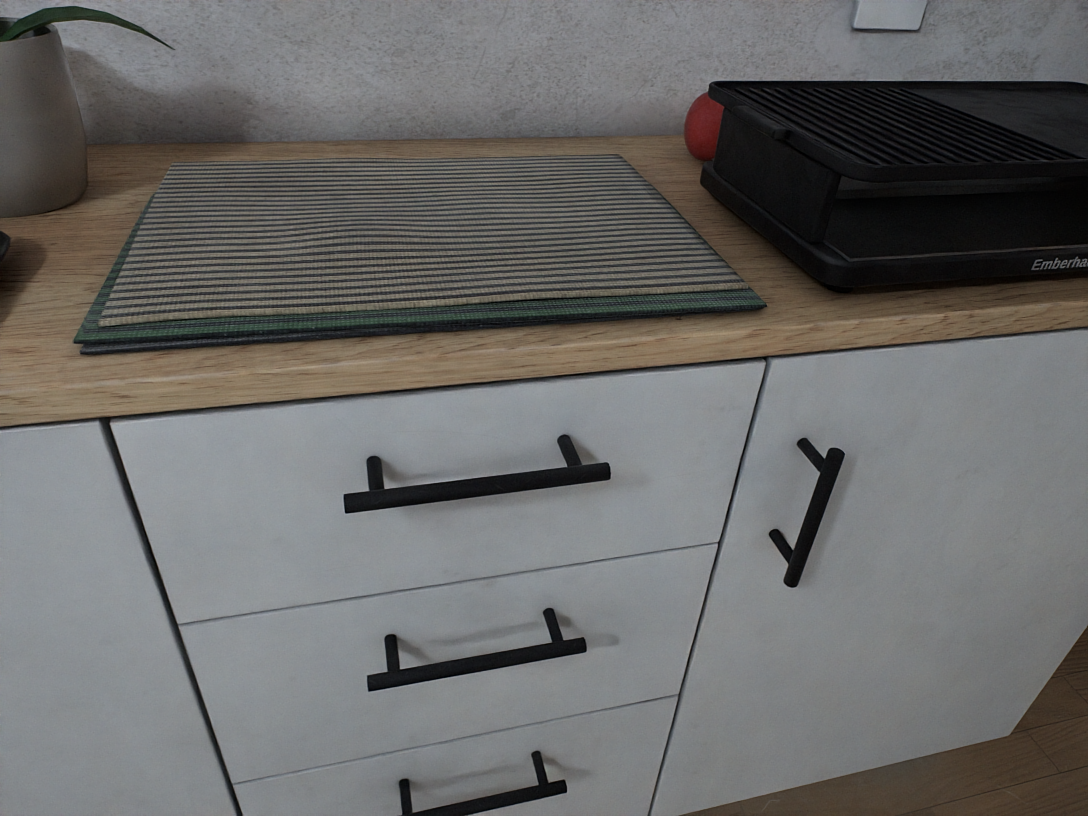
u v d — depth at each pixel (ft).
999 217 2.000
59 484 1.456
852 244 1.789
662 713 2.491
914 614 2.529
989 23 2.978
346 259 1.738
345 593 1.814
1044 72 3.164
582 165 2.400
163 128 2.472
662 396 1.707
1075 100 2.329
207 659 1.826
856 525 2.165
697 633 2.297
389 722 2.150
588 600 2.058
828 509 2.091
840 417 1.891
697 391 1.724
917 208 2.024
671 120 2.882
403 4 2.439
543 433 1.682
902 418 1.951
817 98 2.156
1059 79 3.201
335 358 1.462
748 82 2.204
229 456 1.515
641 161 2.604
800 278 1.883
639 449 1.783
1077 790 3.593
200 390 1.409
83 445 1.421
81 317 1.537
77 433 1.404
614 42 2.668
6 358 1.400
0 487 1.428
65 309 1.560
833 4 2.783
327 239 1.811
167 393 1.396
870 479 2.062
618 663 2.265
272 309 1.524
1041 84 2.451
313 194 2.074
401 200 2.072
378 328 1.527
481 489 1.541
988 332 1.840
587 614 2.092
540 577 1.956
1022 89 2.425
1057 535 2.468
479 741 2.319
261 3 2.342
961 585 2.498
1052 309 1.849
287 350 1.476
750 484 1.951
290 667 1.915
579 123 2.802
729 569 2.136
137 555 1.598
